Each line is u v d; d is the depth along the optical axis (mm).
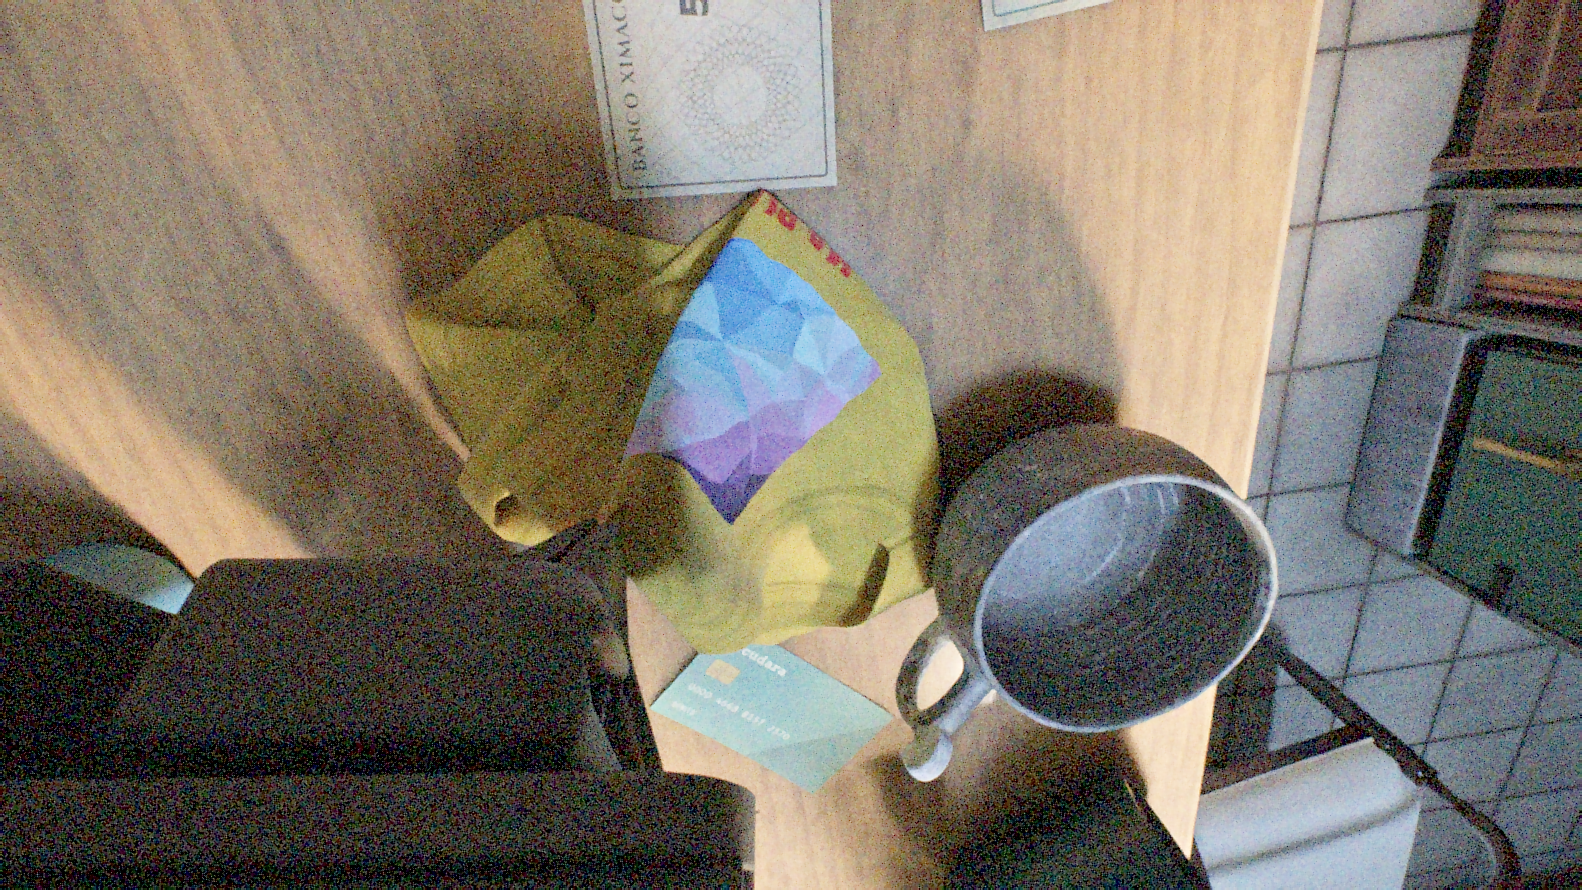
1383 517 1323
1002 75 190
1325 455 1356
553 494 168
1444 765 1750
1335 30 1055
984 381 226
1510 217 1077
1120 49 190
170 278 194
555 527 162
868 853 312
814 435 206
